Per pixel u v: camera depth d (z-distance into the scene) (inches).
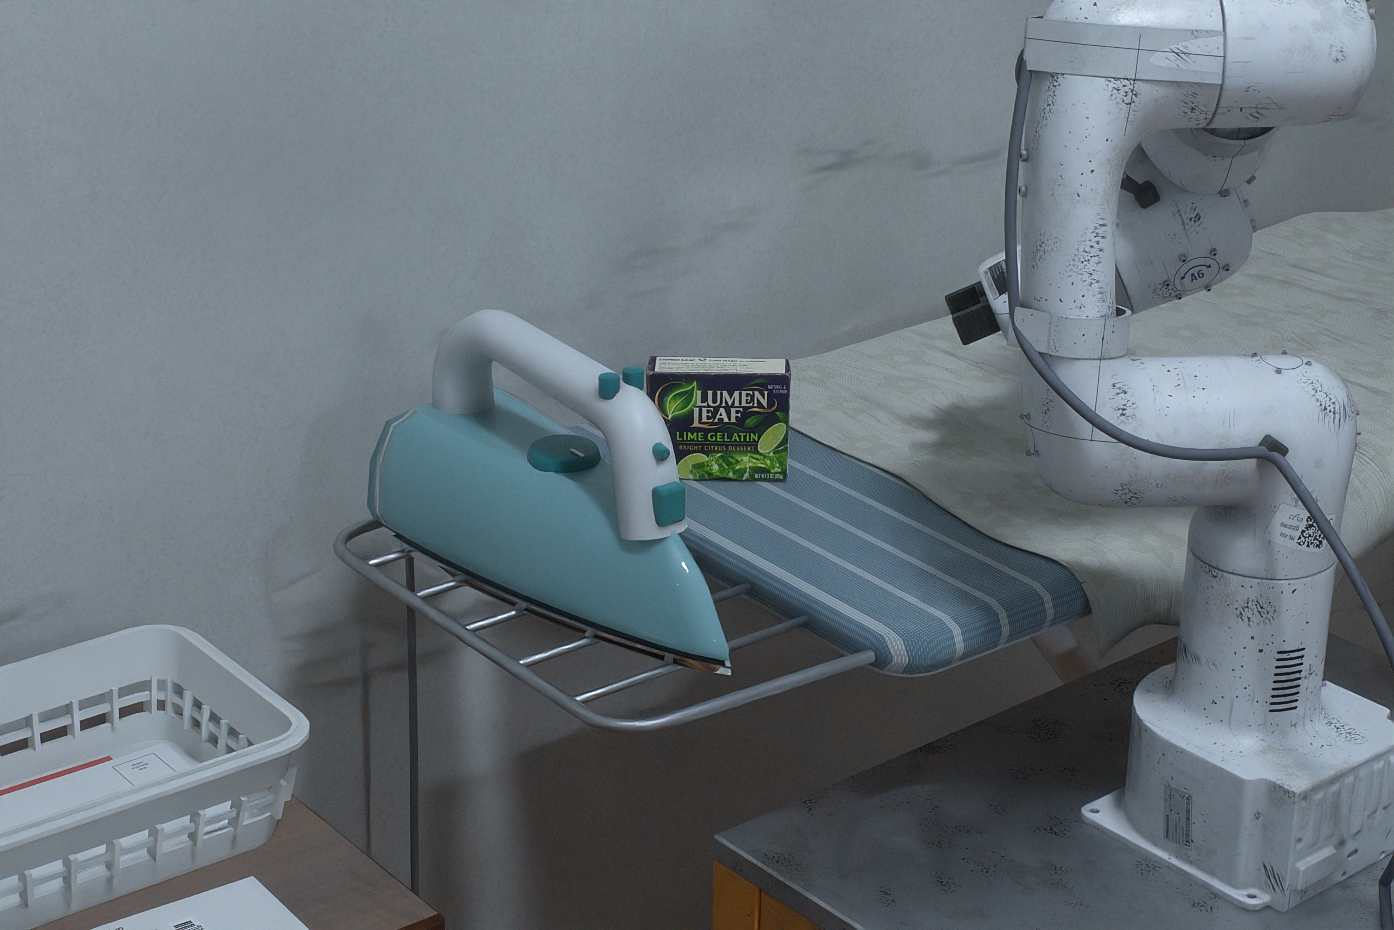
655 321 72.89
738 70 71.82
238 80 62.52
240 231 63.88
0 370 61.15
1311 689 57.86
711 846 81.11
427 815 73.60
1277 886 57.04
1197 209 62.45
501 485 60.41
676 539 57.80
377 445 63.40
